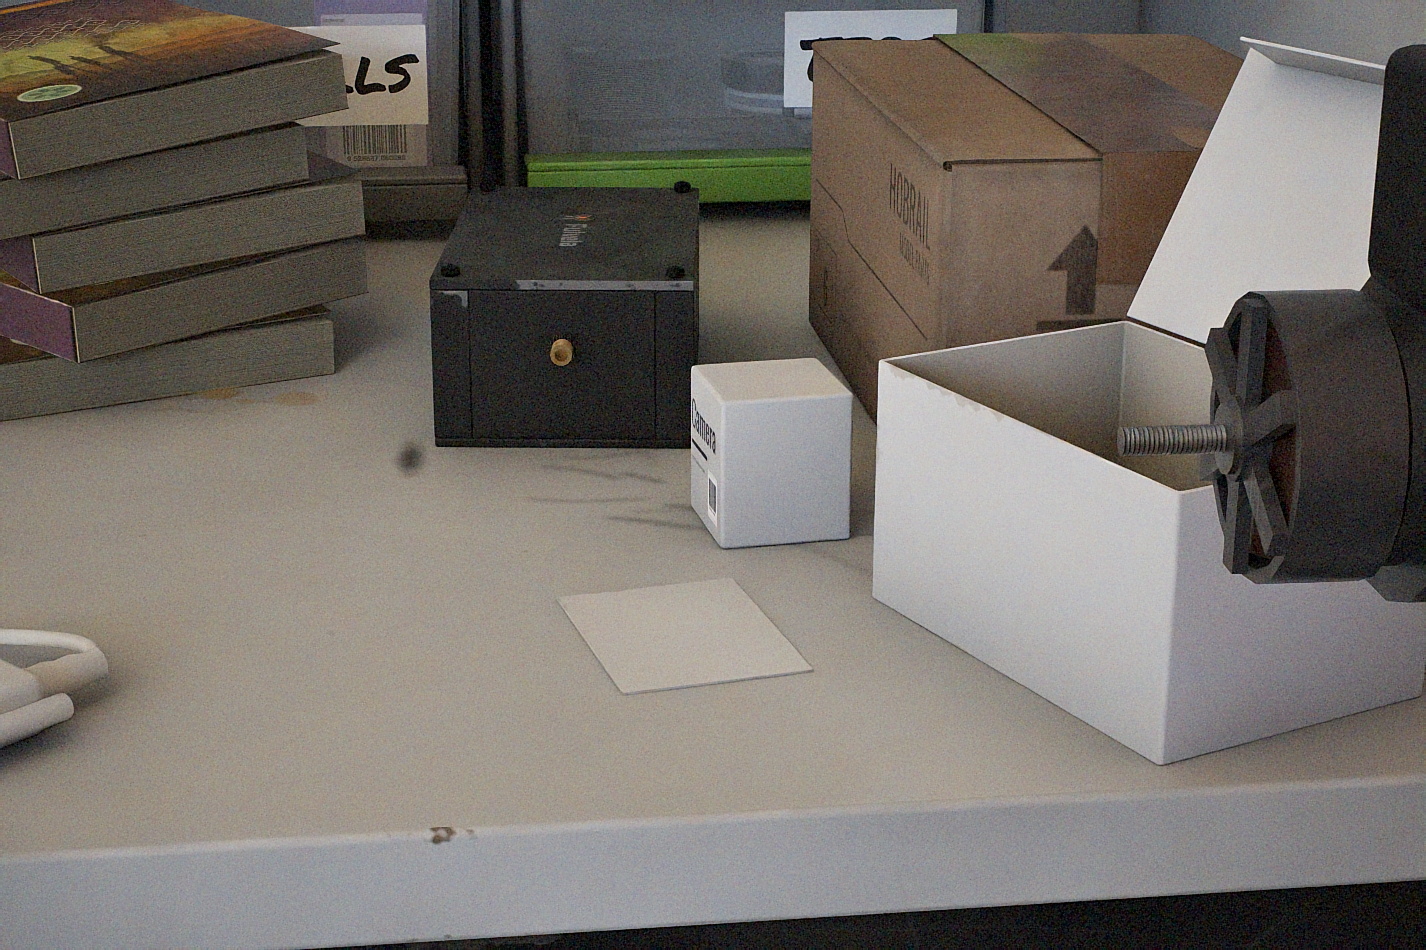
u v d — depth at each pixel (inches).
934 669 22.03
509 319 27.51
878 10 38.73
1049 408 24.09
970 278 24.95
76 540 25.09
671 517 25.82
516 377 27.73
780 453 24.70
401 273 35.69
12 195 28.38
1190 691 20.06
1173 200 24.94
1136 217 24.95
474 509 26.03
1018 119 26.56
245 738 20.60
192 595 23.67
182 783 19.78
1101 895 19.96
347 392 30.05
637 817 19.26
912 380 22.45
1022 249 24.92
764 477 24.74
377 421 28.95
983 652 22.14
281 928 19.09
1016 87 28.27
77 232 28.85
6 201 28.36
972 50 30.81
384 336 32.47
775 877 19.51
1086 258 25.04
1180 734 20.15
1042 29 49.98
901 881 19.67
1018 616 21.56
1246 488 15.66
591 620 23.02
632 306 27.45
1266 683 20.48
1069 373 24.09
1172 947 20.39
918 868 19.65
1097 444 24.53
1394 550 15.50
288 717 21.00
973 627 22.21
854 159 29.28
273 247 30.28
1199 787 19.81
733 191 38.64
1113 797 19.70
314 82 29.81
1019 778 19.93
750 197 38.71
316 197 30.38
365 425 28.80
